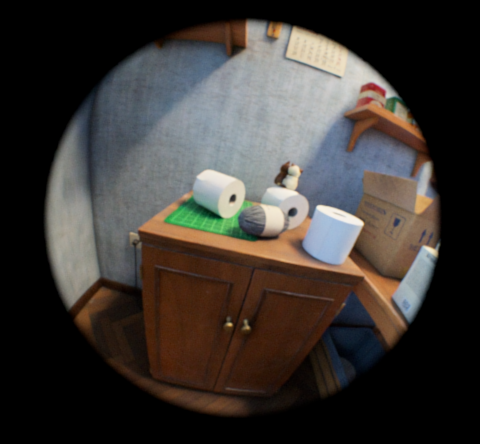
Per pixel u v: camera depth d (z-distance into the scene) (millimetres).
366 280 438
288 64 612
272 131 708
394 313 325
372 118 569
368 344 864
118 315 886
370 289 416
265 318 454
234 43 571
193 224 434
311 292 419
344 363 869
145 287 425
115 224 874
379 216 549
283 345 499
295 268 385
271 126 701
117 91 646
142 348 769
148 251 385
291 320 456
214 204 478
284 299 428
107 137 718
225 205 493
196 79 639
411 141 622
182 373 583
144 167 768
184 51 596
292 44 577
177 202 558
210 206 495
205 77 636
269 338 486
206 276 406
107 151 740
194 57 607
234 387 615
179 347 515
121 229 884
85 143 697
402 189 442
